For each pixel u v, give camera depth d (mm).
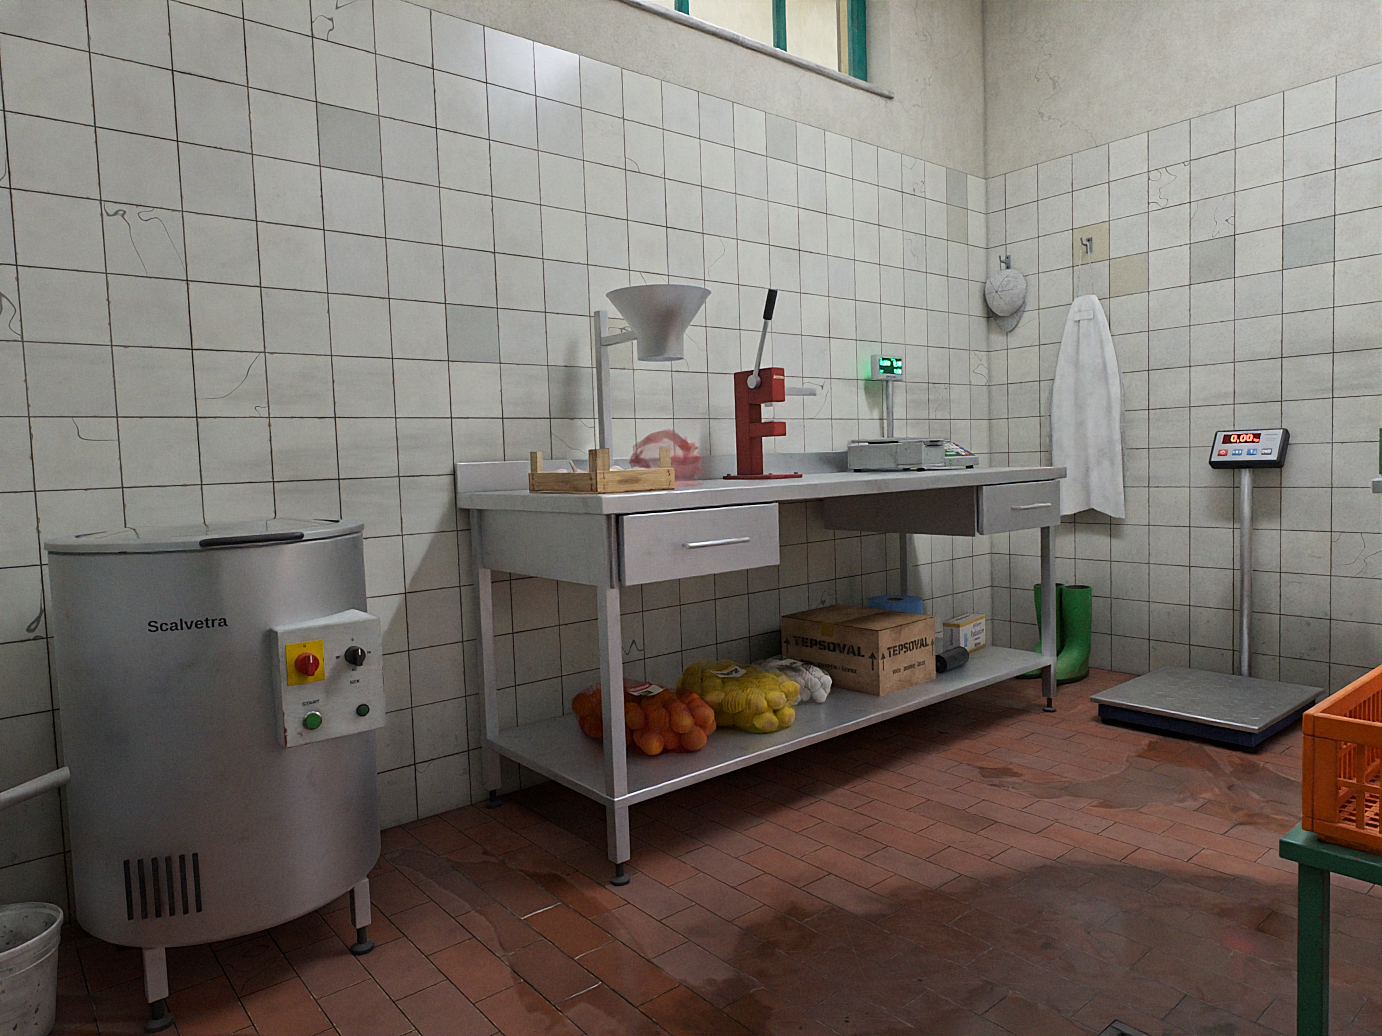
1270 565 3167
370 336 2226
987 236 3931
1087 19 3539
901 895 1854
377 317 2236
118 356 1890
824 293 3279
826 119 3269
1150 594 3494
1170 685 3055
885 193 3485
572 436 2608
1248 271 3158
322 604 1593
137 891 1469
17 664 1794
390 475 2268
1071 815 2226
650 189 2763
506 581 2484
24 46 1775
